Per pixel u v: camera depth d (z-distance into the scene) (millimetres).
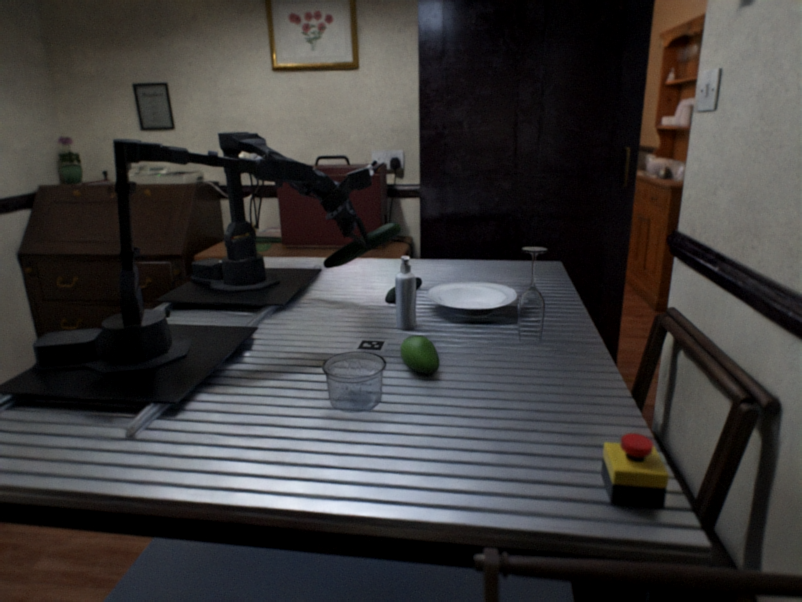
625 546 688
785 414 935
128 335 1123
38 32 2589
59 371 1123
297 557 1388
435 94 2429
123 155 1066
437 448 887
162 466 850
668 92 4548
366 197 2334
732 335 1123
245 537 783
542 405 1005
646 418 2447
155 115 2655
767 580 577
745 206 1079
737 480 1094
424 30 2358
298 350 1272
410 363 1126
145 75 2613
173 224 2415
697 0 4317
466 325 1409
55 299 2512
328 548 766
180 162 1092
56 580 1639
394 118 2537
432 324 1422
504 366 1167
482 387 1078
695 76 3923
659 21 5168
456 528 717
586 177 2456
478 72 2391
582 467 825
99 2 2540
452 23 2347
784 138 950
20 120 2493
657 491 727
